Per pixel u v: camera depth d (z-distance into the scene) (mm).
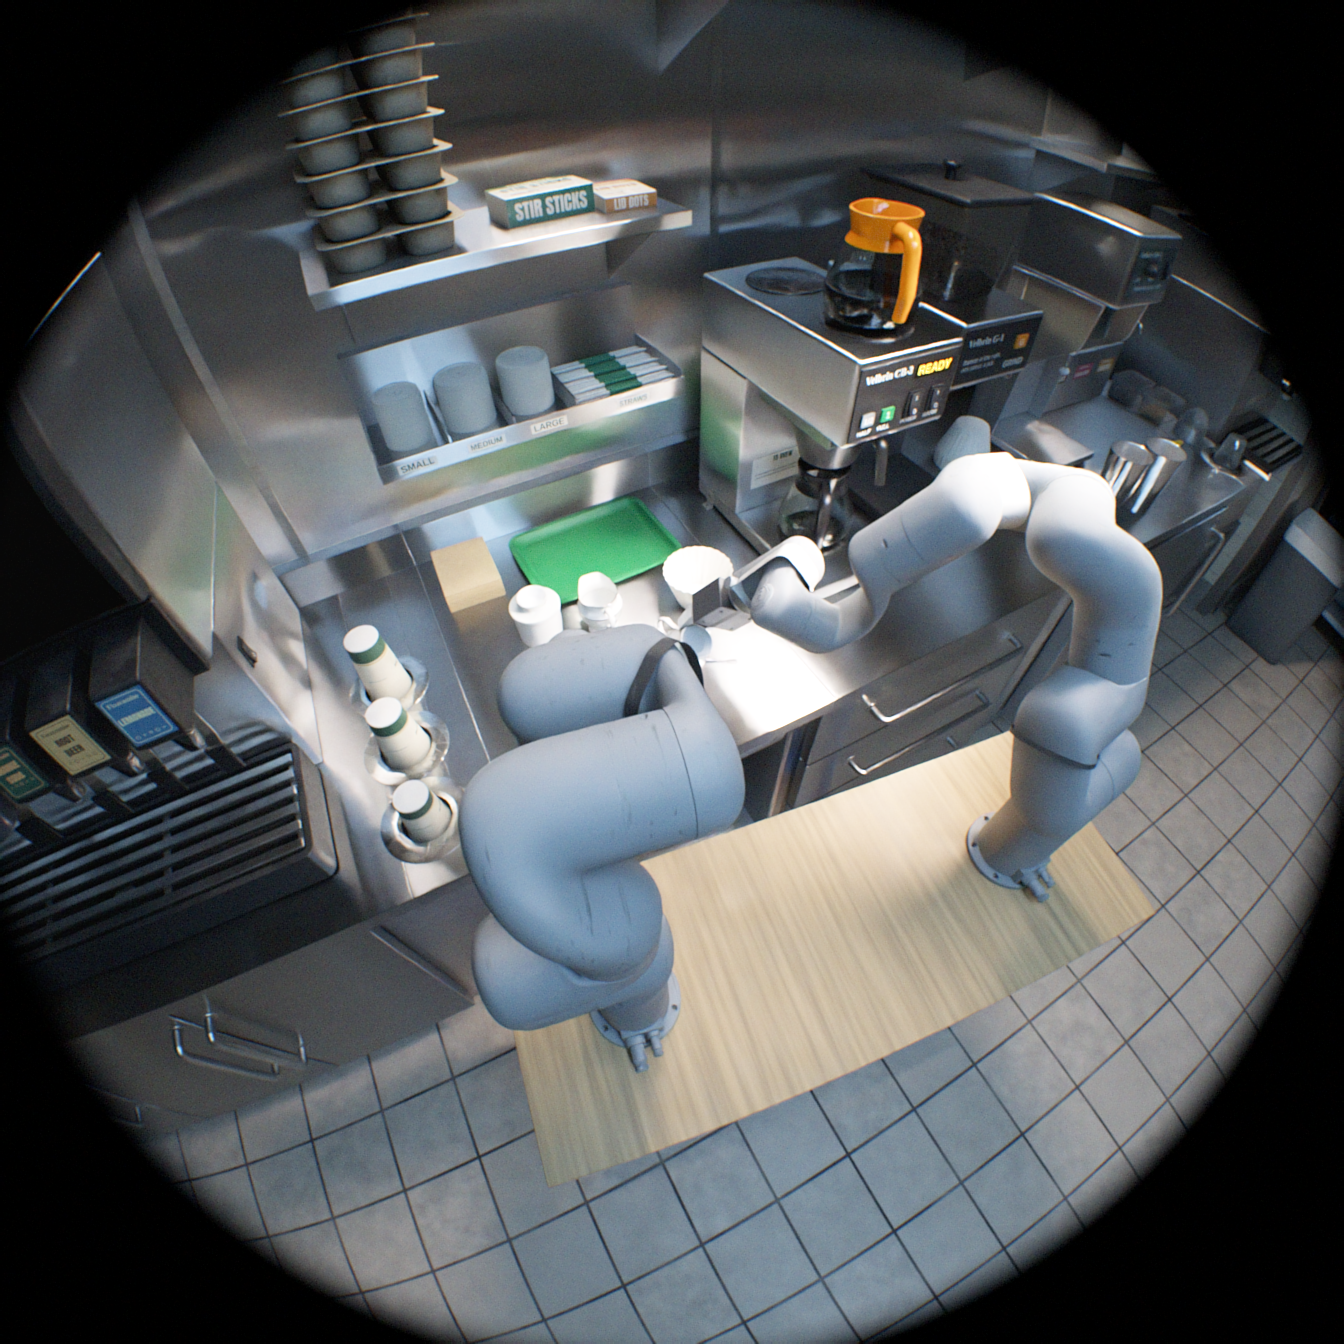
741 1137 1418
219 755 819
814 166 1204
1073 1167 1293
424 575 1399
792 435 1325
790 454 1362
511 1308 1184
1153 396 1835
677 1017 789
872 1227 1270
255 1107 1461
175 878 864
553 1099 735
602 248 1151
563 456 1448
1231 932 1613
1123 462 1316
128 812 804
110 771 874
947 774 1002
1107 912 840
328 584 1346
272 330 986
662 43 906
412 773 1068
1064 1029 1513
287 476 1176
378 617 1319
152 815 933
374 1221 1301
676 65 959
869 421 965
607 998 559
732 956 840
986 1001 781
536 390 1208
